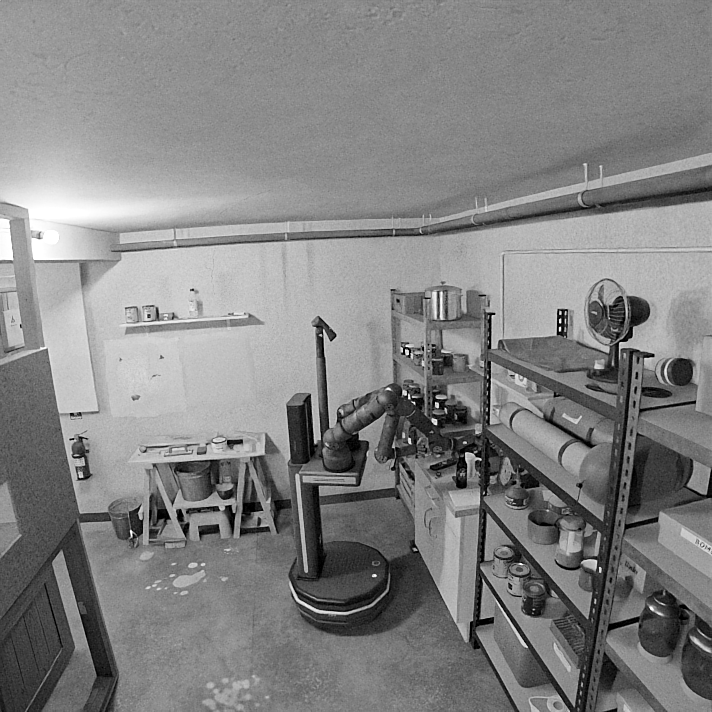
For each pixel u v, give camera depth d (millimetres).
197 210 2366
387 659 2259
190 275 3430
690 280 1358
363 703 1997
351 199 2327
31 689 1878
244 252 3467
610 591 1205
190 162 1257
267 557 3200
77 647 2310
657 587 1403
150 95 723
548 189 2072
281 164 1389
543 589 1823
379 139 1143
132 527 3387
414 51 627
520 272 2471
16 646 1810
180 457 3234
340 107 876
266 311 3572
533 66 676
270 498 3483
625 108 866
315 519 2591
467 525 2191
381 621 2544
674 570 1008
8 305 5197
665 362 1317
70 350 3327
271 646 2367
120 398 3494
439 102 860
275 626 2521
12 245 1690
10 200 1505
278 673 2182
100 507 3621
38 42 507
